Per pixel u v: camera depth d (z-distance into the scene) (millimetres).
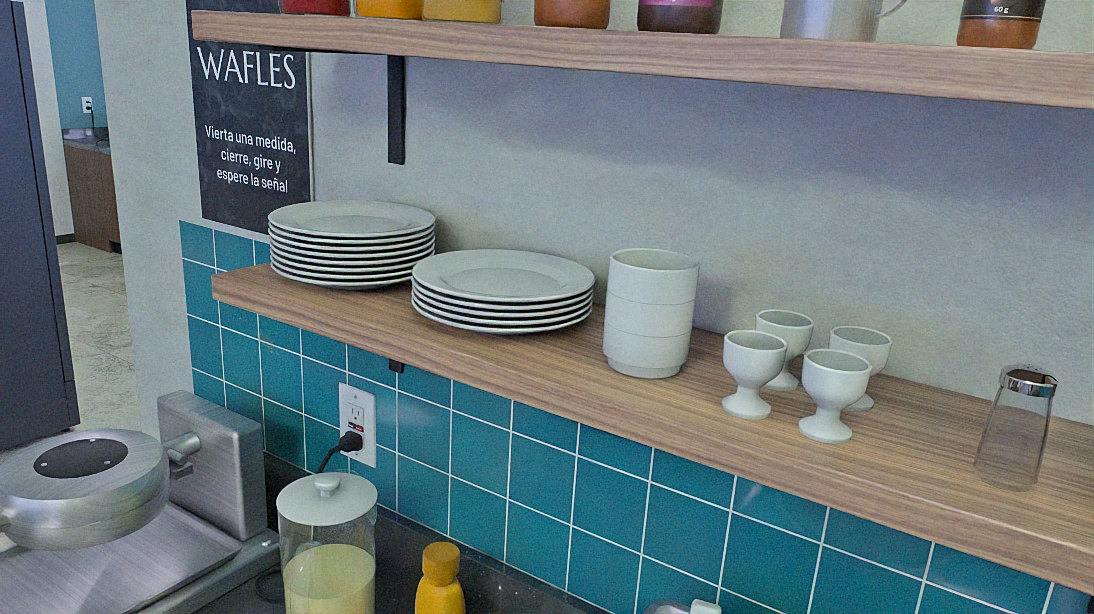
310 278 893
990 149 679
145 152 1359
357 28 731
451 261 885
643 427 661
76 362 4191
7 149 3024
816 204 769
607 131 873
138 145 1366
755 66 544
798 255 790
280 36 788
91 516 1013
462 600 1008
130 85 1338
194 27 857
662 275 684
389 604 1167
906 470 586
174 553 1189
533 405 720
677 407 667
